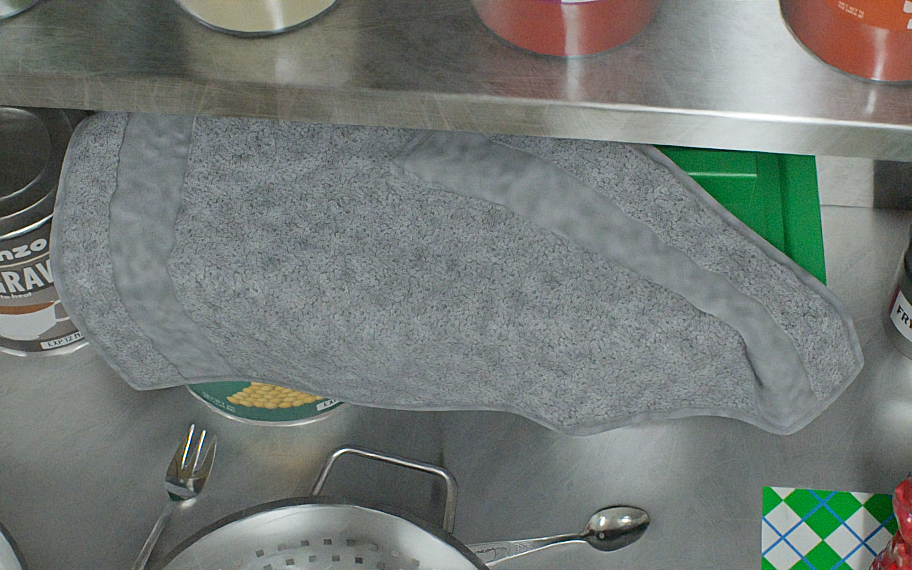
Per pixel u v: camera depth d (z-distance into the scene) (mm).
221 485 1028
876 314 1078
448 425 1045
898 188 1099
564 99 677
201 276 895
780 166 918
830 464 1022
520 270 871
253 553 933
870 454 1024
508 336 862
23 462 1040
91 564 1001
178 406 1058
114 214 919
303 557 944
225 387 1015
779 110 671
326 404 1039
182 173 933
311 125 950
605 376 872
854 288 1089
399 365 897
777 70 682
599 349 860
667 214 861
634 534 993
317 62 691
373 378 916
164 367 986
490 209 896
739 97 675
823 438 1032
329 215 914
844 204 1121
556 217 865
